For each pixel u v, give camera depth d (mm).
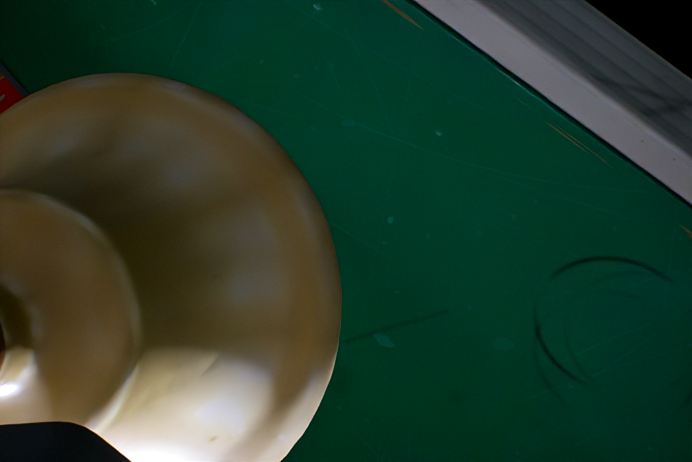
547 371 519
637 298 496
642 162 473
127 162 323
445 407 538
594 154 477
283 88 496
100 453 167
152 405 308
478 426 538
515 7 470
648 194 478
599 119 470
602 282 497
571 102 470
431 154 493
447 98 482
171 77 506
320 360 335
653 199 478
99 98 339
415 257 513
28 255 292
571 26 478
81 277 292
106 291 292
